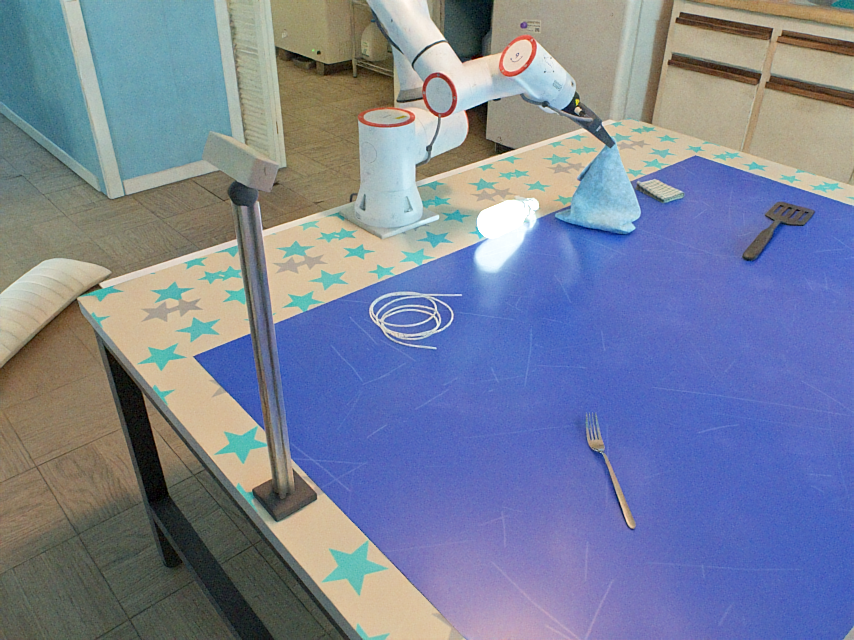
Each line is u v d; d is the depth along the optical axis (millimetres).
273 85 3487
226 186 3540
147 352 1188
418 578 829
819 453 1000
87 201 3393
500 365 1162
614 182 1574
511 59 1317
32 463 1983
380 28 1418
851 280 1391
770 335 1236
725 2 2811
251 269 733
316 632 1568
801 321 1272
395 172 1498
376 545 867
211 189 3509
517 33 3394
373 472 966
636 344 1212
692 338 1228
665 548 865
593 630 776
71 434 2079
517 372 1147
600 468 974
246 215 702
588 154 1937
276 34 5443
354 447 1005
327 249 1486
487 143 4059
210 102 3543
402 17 1318
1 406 2179
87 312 1298
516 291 1351
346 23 5041
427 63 1319
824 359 1180
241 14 3391
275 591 1652
